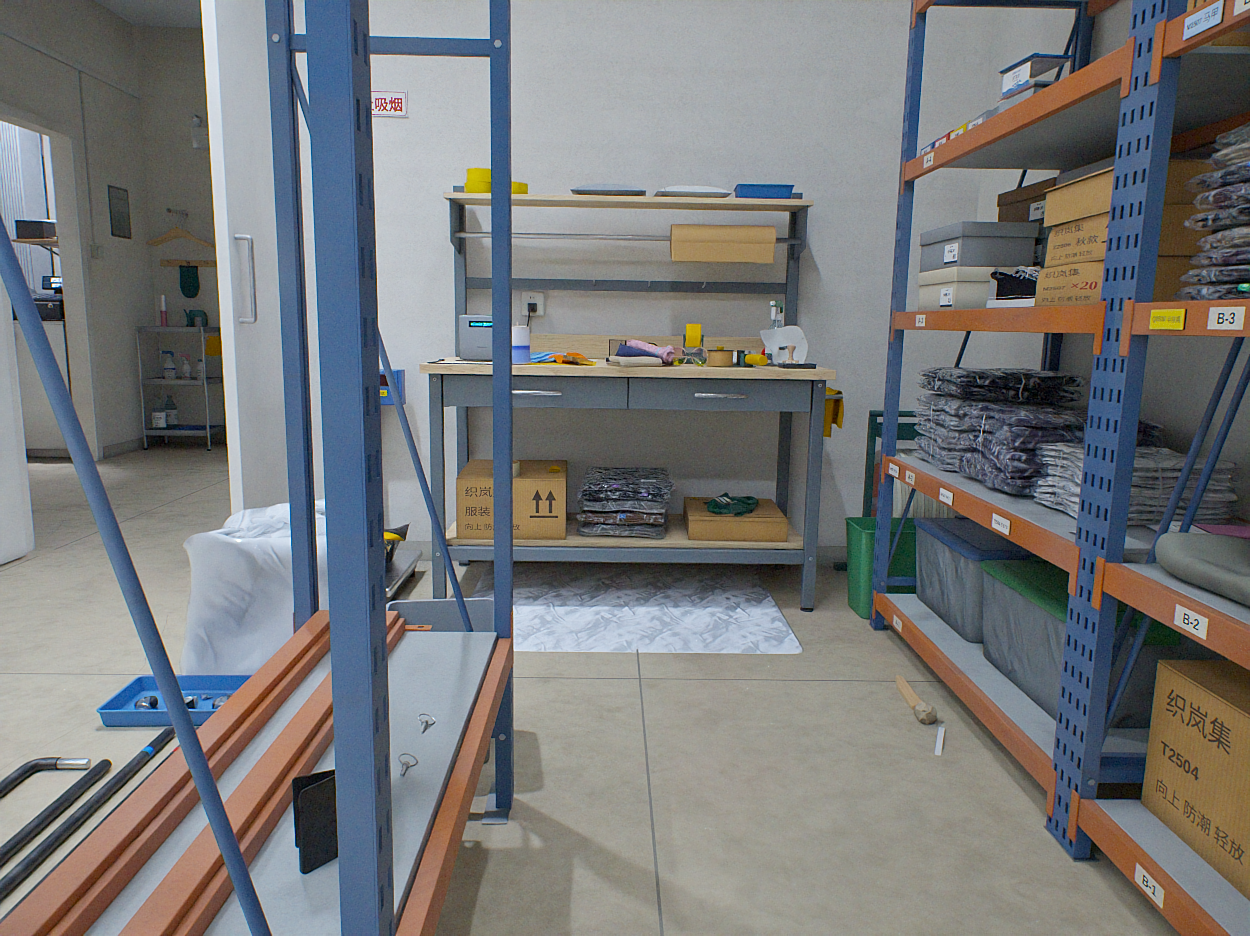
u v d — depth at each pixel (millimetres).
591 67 3190
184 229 6237
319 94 603
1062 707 1631
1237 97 1736
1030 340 2867
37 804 1713
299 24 3150
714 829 1664
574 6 3156
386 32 3159
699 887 1492
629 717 2129
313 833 926
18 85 4912
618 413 3399
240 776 1120
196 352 6462
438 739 1227
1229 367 1517
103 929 839
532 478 2917
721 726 2090
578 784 1817
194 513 4241
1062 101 1664
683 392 2812
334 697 674
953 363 3389
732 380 2808
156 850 963
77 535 3784
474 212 3267
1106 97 1748
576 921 1403
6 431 3312
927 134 3249
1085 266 1706
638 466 3434
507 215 1533
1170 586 1364
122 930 781
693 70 3198
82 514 4180
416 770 1142
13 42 4869
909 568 2834
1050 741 1783
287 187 1519
